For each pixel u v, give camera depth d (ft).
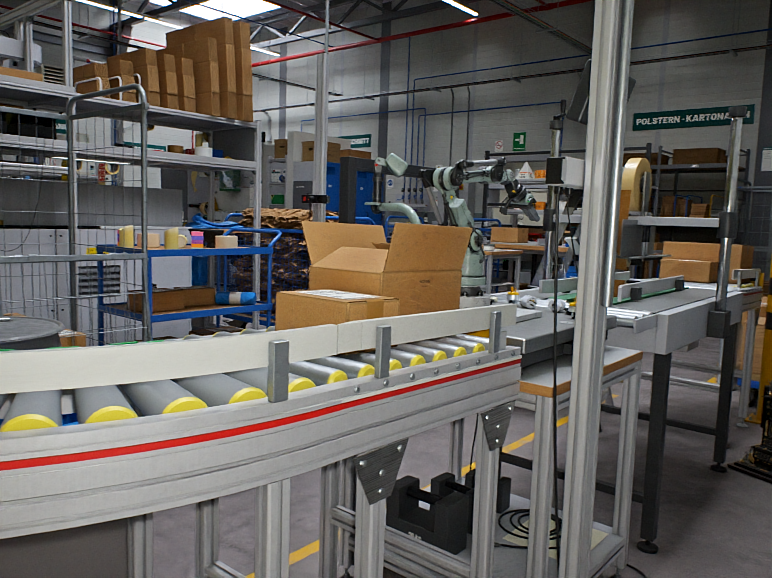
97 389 3.025
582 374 4.388
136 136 41.167
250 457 3.007
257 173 15.693
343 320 3.973
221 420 2.909
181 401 2.915
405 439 3.824
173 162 13.958
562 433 11.352
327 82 12.892
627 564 6.990
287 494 3.165
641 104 29.241
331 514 5.777
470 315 4.394
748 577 6.843
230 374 3.628
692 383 11.116
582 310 4.367
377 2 38.350
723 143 27.190
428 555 5.091
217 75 14.479
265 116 45.892
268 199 28.469
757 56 26.204
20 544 4.629
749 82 26.446
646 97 29.083
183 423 2.804
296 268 16.454
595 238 4.273
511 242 21.121
